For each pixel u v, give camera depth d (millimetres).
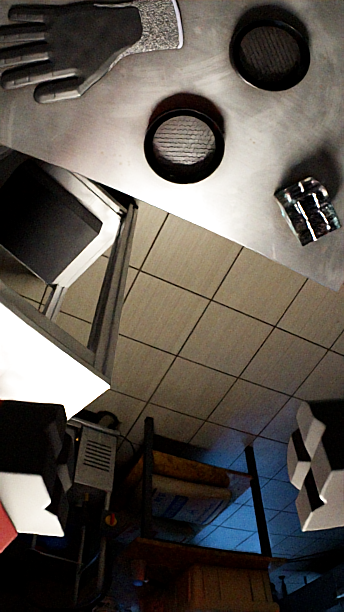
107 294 918
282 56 456
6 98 489
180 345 1798
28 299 1678
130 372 1867
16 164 1258
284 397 1964
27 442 57
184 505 1889
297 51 464
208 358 1834
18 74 466
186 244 1571
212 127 501
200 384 1908
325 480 55
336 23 438
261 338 1787
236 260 1606
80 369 684
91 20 434
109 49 456
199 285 1657
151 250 1582
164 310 1711
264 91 494
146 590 1633
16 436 58
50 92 481
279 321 1747
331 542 2837
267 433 2090
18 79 469
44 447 57
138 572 1386
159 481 1848
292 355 1837
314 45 458
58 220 1254
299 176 552
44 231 1271
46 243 1291
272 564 1509
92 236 1284
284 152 535
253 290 1671
